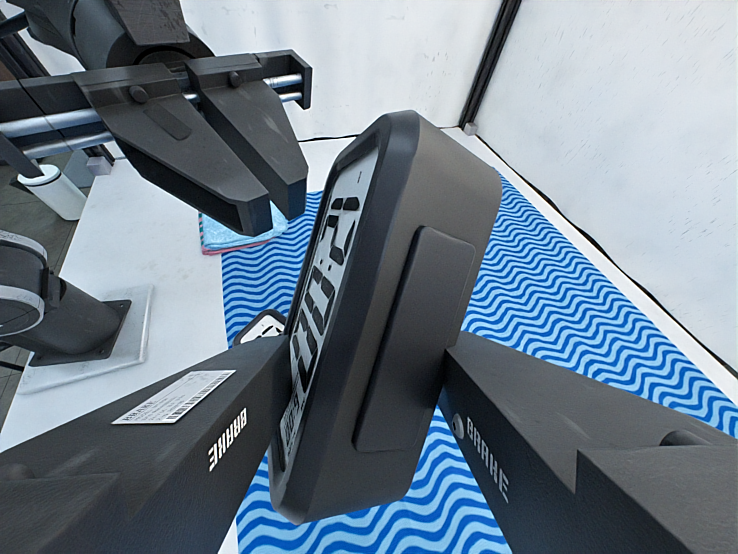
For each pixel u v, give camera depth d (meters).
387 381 0.072
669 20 0.403
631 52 0.449
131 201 0.528
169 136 0.109
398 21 0.572
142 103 0.113
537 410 0.050
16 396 0.322
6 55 0.415
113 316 0.362
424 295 0.072
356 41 0.585
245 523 0.273
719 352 0.431
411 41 0.618
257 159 0.121
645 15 0.423
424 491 0.300
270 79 0.152
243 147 0.125
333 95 0.650
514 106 0.678
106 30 0.113
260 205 0.110
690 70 0.395
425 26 0.606
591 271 0.520
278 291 0.436
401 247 0.069
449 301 0.076
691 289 0.446
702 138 0.400
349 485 0.076
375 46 0.599
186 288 0.426
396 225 0.068
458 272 0.076
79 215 1.578
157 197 0.541
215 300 0.418
